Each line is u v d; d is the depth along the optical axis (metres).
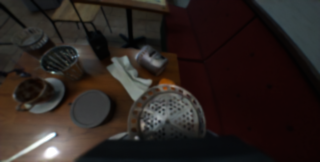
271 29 0.434
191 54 0.958
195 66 0.899
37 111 0.260
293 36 0.399
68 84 0.329
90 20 0.870
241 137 0.545
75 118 0.237
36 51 0.282
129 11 0.945
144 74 0.417
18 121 0.247
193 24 1.170
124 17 1.662
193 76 0.841
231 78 0.654
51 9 1.394
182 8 1.361
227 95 0.673
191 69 0.871
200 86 0.811
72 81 0.337
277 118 0.400
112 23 1.532
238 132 0.567
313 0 0.326
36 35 0.304
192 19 1.198
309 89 0.314
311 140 0.293
